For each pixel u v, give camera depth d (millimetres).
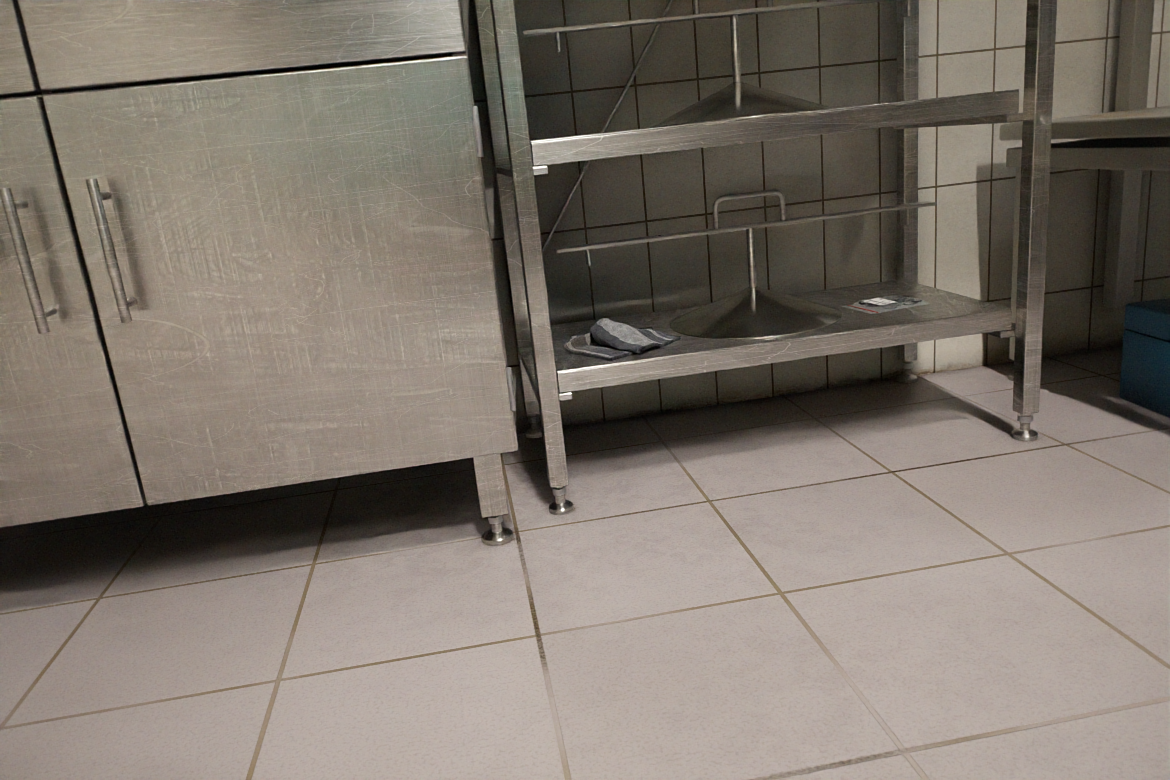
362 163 1090
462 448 1205
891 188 1771
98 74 1021
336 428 1172
